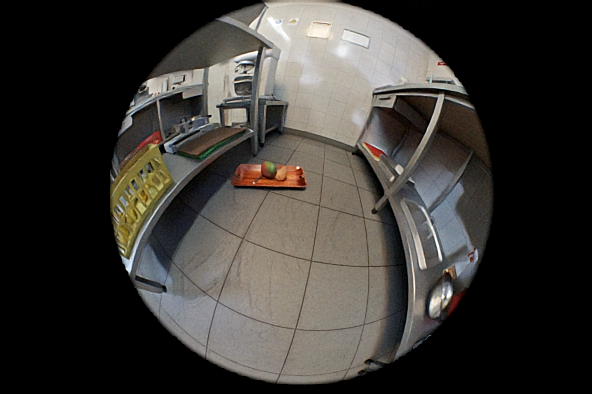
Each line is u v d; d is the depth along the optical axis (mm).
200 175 568
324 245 444
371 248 455
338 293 295
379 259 410
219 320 120
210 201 463
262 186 572
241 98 632
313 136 1321
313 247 430
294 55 586
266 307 225
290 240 435
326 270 364
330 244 451
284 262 365
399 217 381
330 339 137
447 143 290
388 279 325
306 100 1008
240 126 964
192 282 179
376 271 364
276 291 278
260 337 121
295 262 373
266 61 438
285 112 1154
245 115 1224
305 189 669
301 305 252
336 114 1058
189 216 364
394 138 1012
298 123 1235
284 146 1055
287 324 187
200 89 700
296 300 265
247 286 265
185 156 343
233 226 415
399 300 220
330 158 1057
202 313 105
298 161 887
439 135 369
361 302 258
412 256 233
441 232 324
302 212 549
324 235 479
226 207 469
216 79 738
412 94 242
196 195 458
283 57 611
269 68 500
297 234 461
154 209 130
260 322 173
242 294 237
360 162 1194
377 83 627
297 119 1200
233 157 777
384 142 1104
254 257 351
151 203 122
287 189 640
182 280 157
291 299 265
